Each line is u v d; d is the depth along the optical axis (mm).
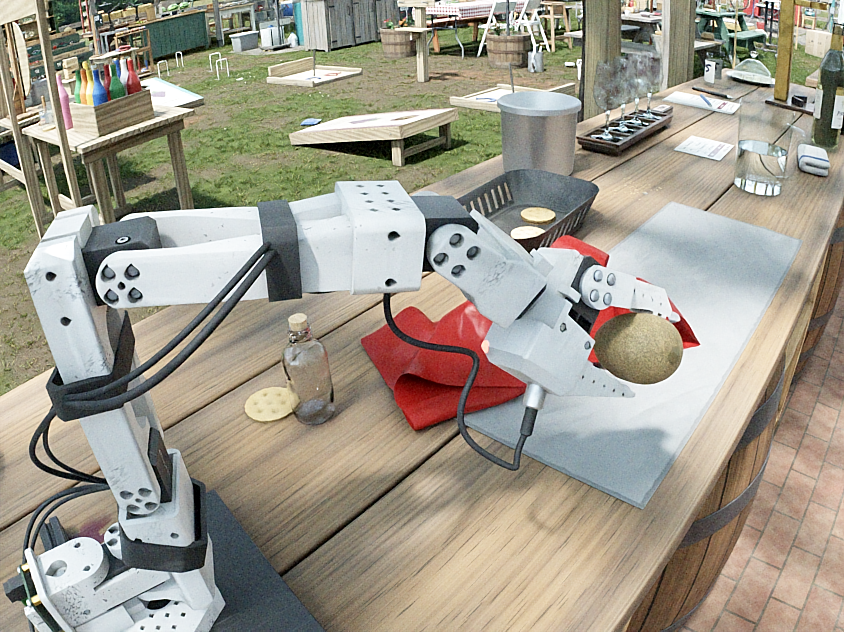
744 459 818
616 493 469
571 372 312
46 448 269
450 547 437
